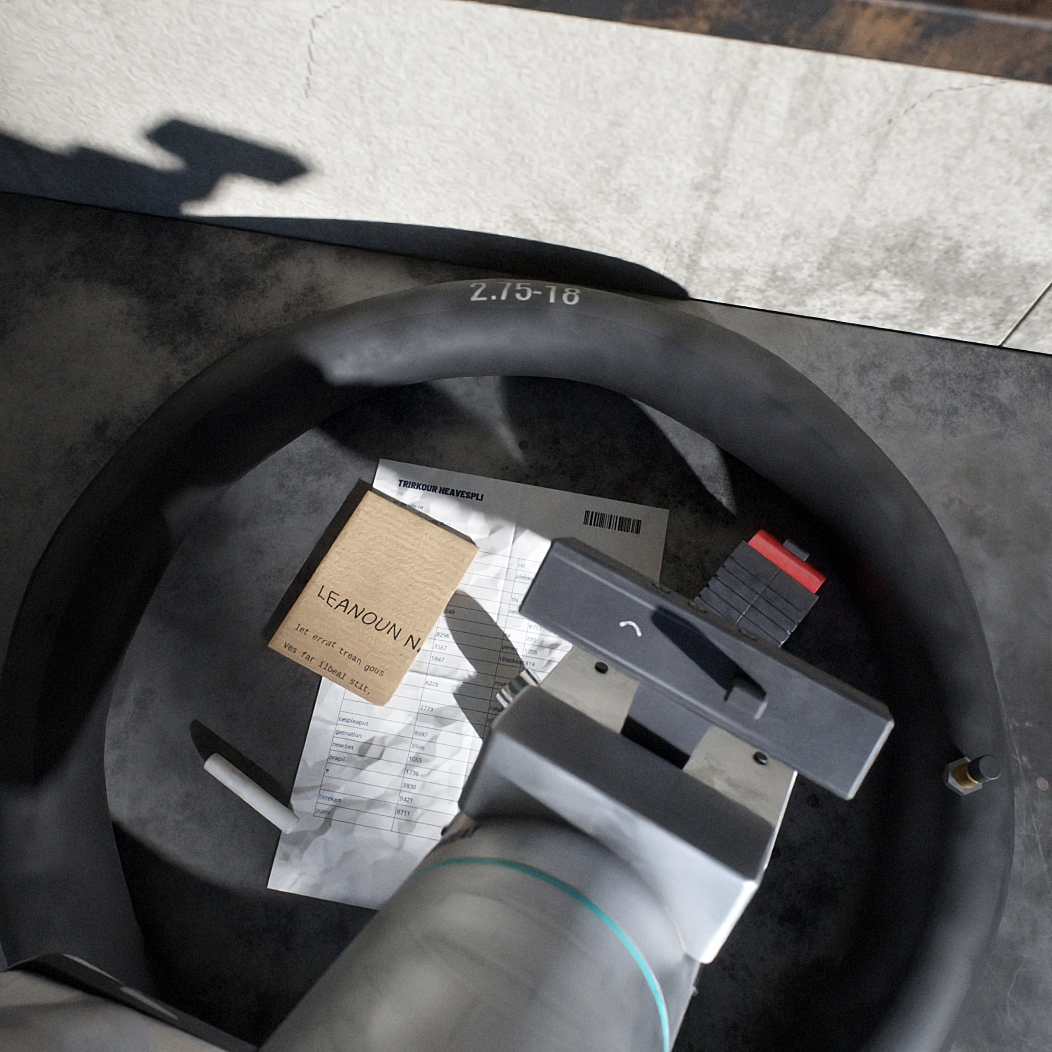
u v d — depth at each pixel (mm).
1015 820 565
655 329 604
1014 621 608
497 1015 257
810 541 624
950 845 500
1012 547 625
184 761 569
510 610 603
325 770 568
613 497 632
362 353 602
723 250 640
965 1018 528
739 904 314
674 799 332
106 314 674
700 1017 526
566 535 622
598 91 540
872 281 643
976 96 502
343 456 639
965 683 529
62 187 698
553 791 328
